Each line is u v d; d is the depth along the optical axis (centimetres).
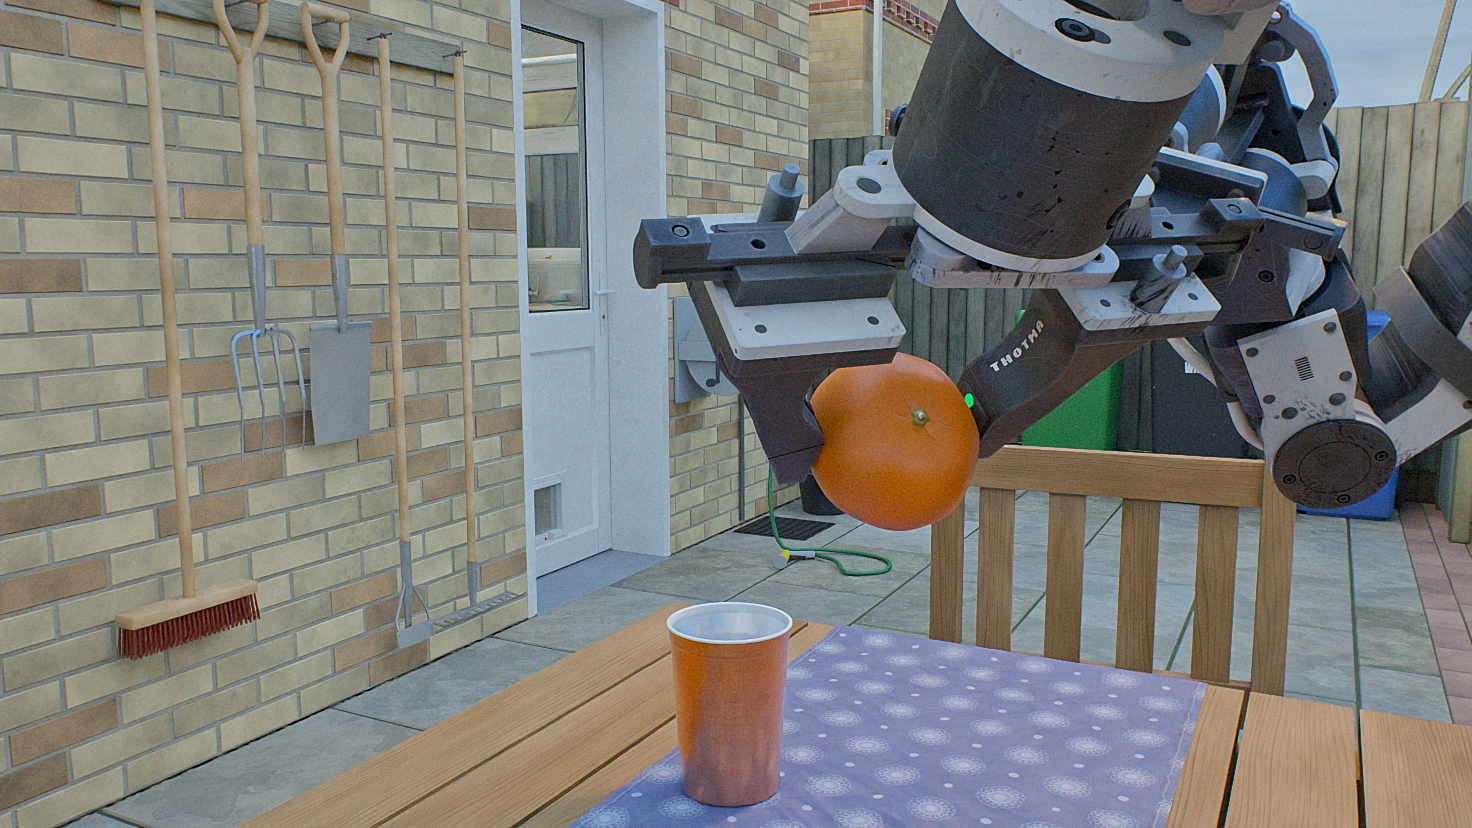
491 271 328.3
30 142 210.6
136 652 225.2
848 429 31.5
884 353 26.9
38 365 214.4
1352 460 56.3
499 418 335.4
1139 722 92.5
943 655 108.3
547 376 396.8
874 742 88.8
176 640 232.8
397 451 289.4
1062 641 147.0
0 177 206.3
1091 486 142.6
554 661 315.5
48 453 217.4
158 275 235.2
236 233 251.3
